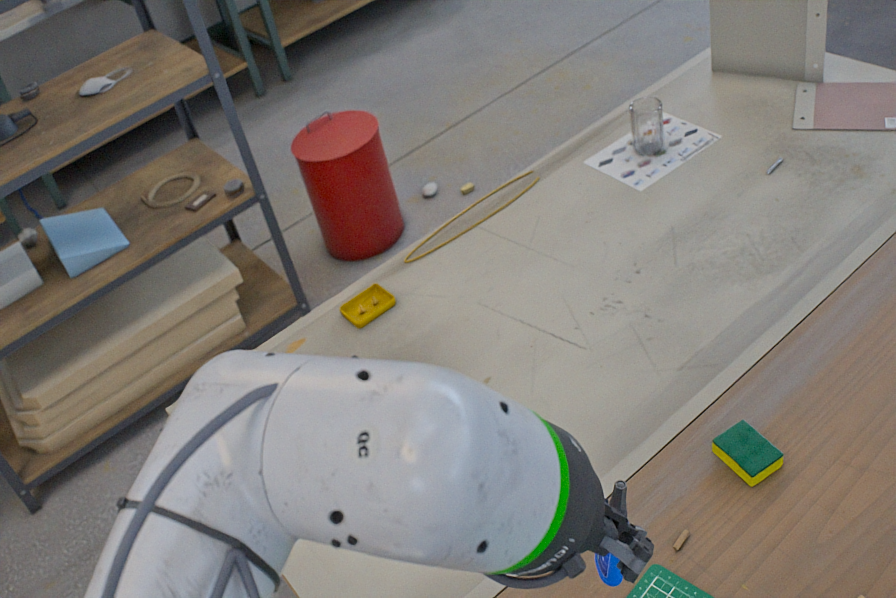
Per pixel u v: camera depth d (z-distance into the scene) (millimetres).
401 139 3861
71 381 2601
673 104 1894
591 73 3907
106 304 2833
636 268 1517
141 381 2743
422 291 1612
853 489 1090
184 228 2609
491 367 1420
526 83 3980
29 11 3783
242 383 502
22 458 2668
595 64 3963
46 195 4324
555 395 1340
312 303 3116
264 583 488
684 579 1054
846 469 1115
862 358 1245
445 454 416
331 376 475
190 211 2678
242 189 2679
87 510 2604
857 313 1312
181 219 2654
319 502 451
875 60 1838
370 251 3212
